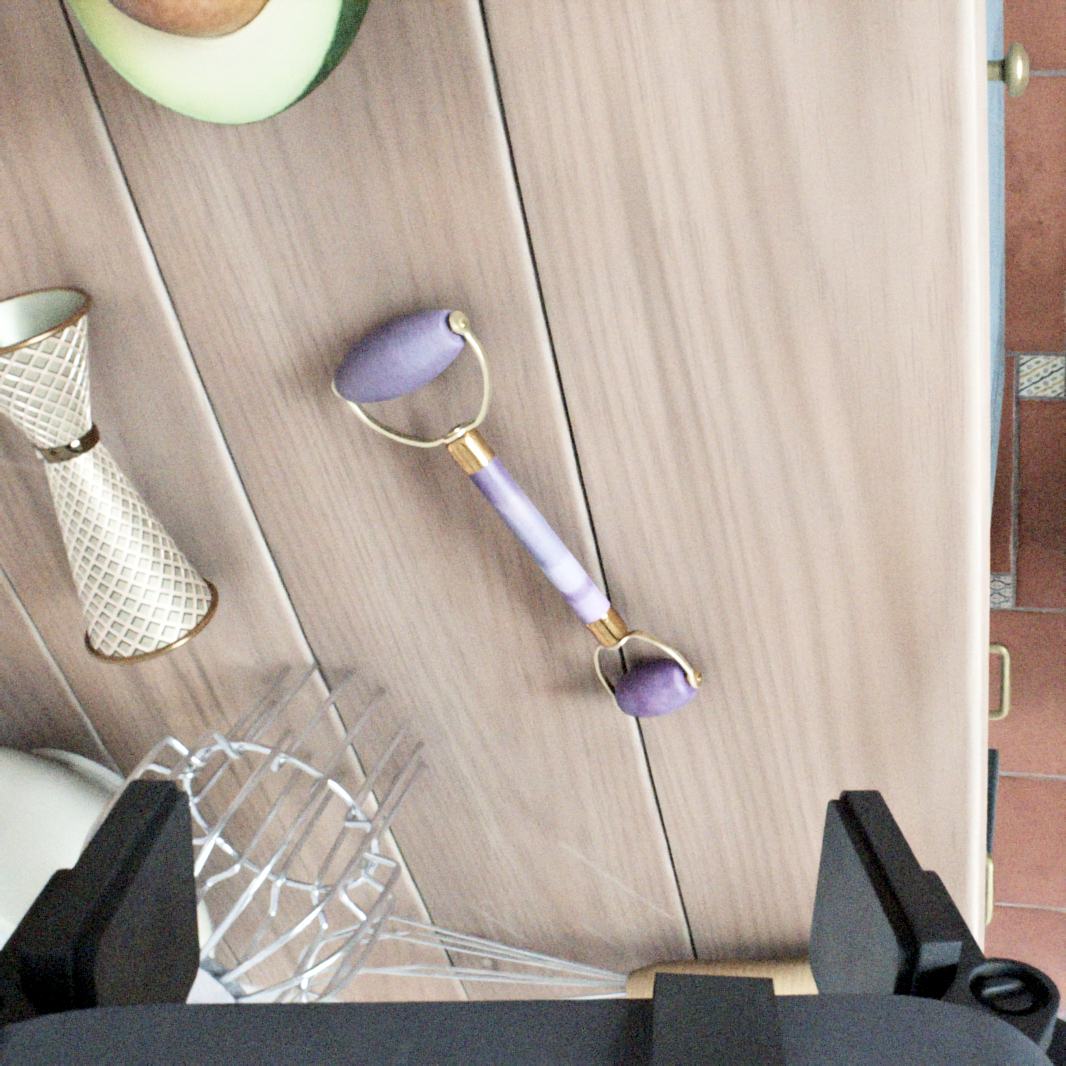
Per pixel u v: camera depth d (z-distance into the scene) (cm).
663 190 27.6
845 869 15.7
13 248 32.3
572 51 26.0
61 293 32.6
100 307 32.9
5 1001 10.8
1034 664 154.3
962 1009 10.3
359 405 31.8
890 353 28.8
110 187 30.5
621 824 41.5
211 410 34.4
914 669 34.5
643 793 40.2
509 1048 9.1
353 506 35.3
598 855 42.8
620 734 38.7
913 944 13.4
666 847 41.9
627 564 34.4
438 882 46.2
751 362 29.7
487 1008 9.5
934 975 13.3
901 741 36.3
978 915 41.3
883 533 31.9
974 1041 9.9
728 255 28.2
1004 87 113.6
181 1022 8.8
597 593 34.1
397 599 37.2
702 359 30.0
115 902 12.1
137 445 35.8
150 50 23.4
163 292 32.2
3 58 28.8
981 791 38.5
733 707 36.9
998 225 103.2
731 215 27.6
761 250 27.9
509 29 26.0
